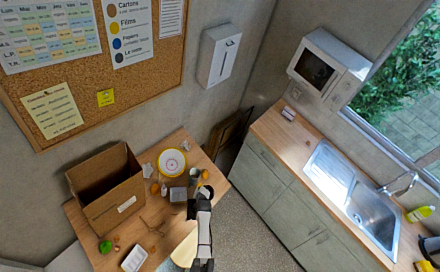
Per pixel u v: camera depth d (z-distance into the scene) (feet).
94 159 3.204
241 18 4.833
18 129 2.470
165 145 5.090
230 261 6.284
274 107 6.332
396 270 4.315
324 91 4.588
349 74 4.116
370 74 4.950
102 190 3.834
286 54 6.108
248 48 6.032
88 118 3.104
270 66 6.640
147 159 4.739
